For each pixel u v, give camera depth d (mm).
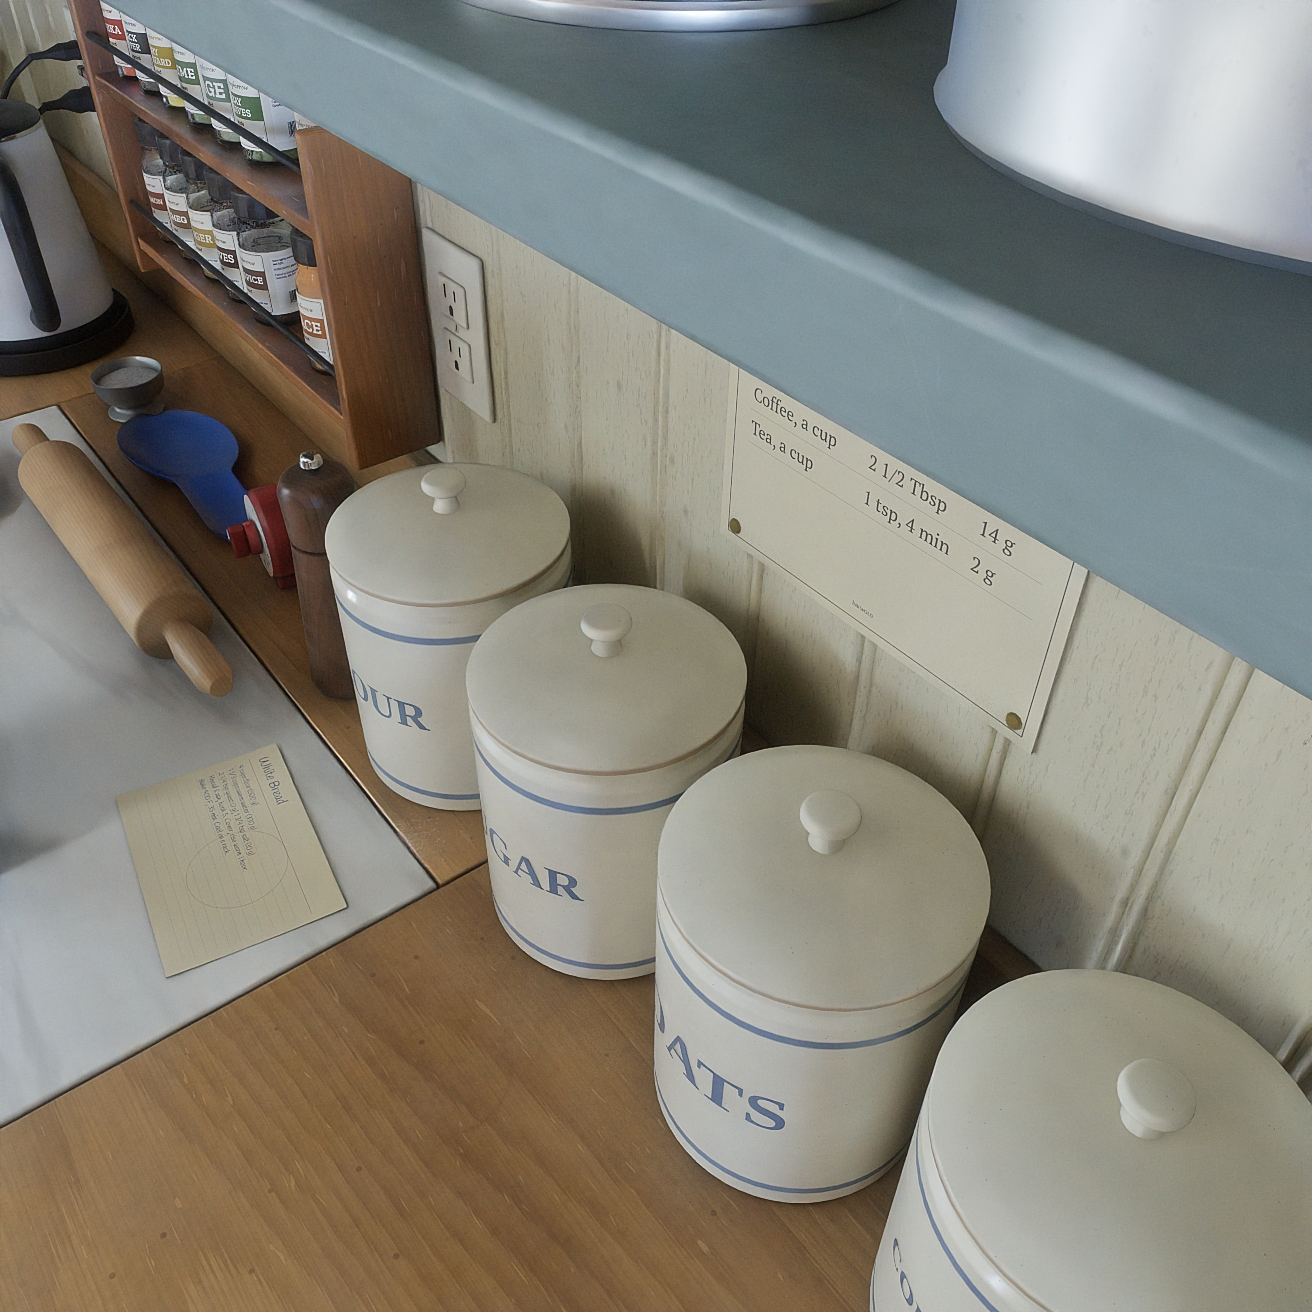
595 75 191
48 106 1229
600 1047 626
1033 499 131
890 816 510
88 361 1197
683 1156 582
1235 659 425
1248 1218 383
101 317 1204
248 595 912
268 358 933
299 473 737
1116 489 122
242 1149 581
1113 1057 424
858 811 484
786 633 638
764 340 157
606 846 580
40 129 1109
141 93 967
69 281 1160
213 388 1158
